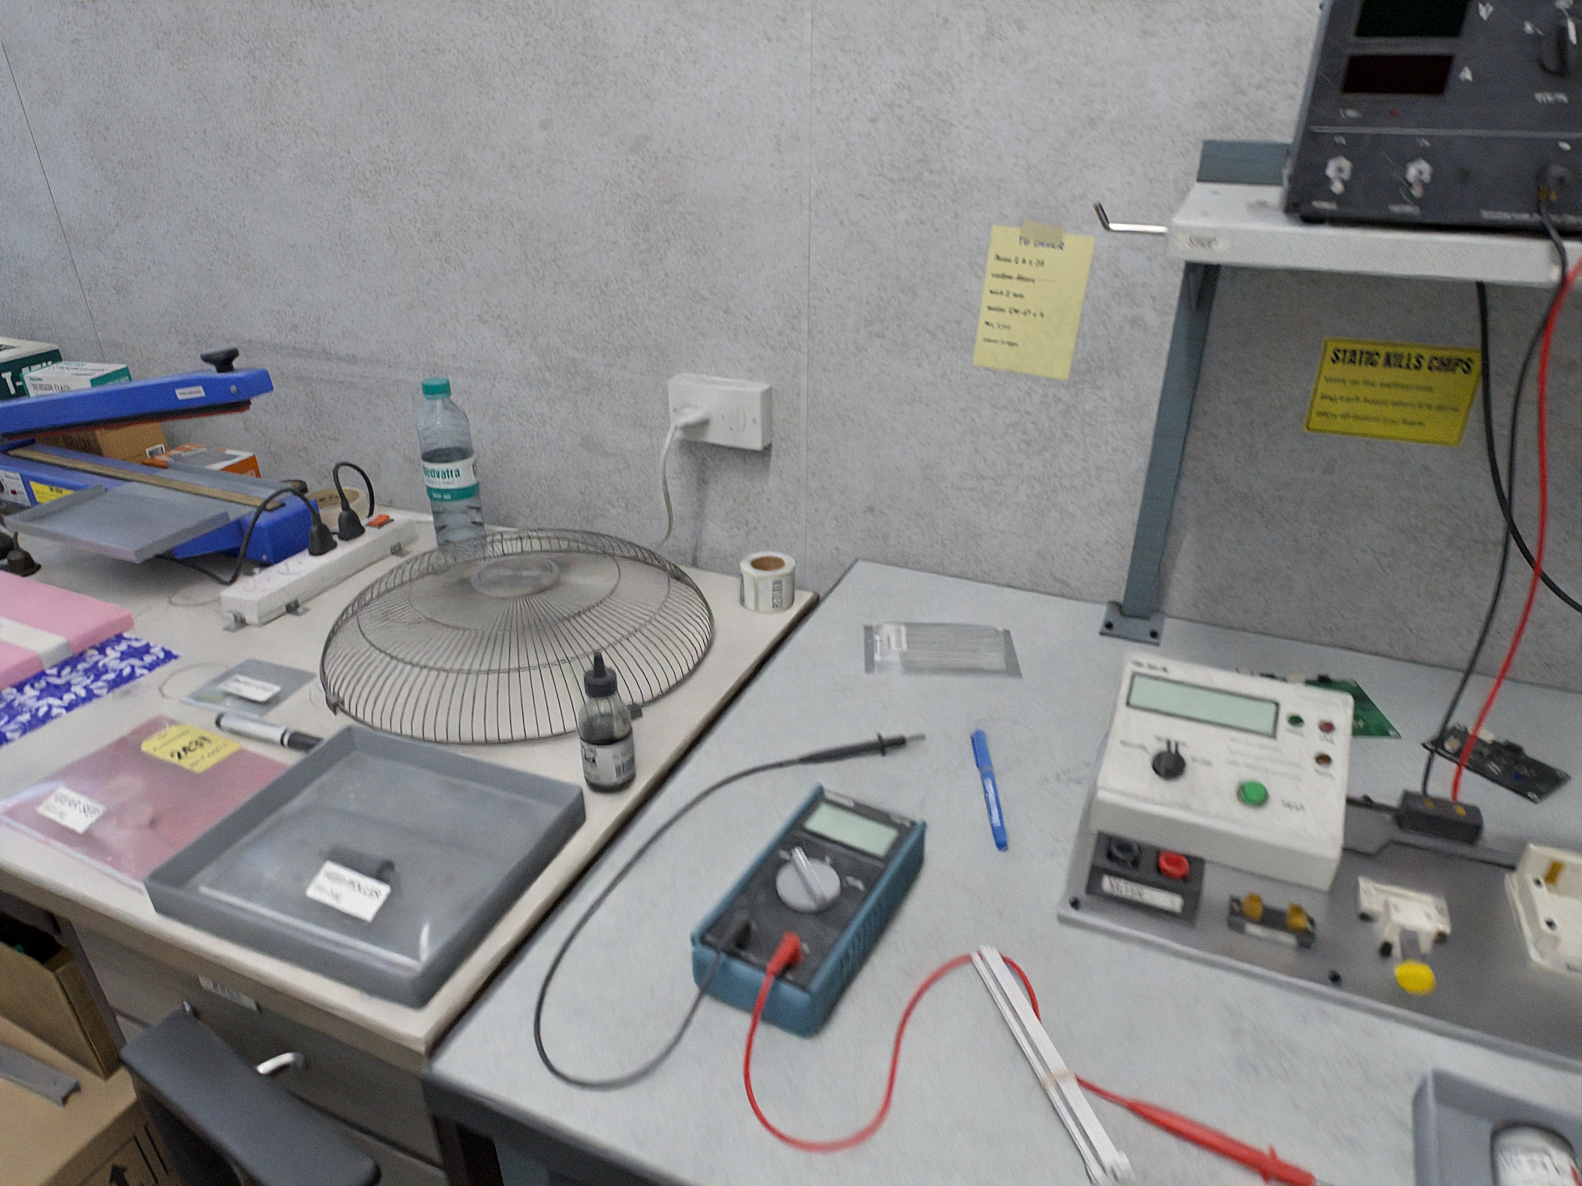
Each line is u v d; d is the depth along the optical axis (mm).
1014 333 1030
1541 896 662
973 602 1089
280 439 1538
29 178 1504
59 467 1396
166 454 1488
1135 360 995
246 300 1438
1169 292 956
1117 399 1019
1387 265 643
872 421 1136
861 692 934
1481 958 647
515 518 1418
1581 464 886
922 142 985
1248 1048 599
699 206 1105
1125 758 748
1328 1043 602
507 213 1205
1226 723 752
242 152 1323
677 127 1075
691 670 1042
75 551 1312
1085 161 935
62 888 784
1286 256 663
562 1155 558
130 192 1435
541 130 1140
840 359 1119
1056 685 945
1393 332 898
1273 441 978
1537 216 609
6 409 1375
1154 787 731
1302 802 706
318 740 923
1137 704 774
